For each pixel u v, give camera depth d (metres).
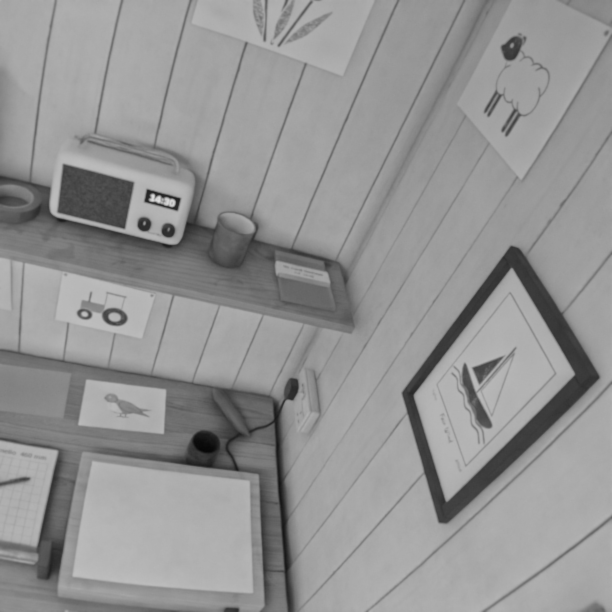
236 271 1.153
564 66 0.725
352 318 1.182
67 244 1.020
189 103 1.051
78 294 1.323
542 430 0.635
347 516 1.080
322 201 1.224
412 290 1.022
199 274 1.099
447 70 1.057
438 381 0.868
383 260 1.172
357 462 1.088
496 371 0.741
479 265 0.838
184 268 1.096
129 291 1.332
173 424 1.435
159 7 0.928
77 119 1.046
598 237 0.623
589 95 0.673
